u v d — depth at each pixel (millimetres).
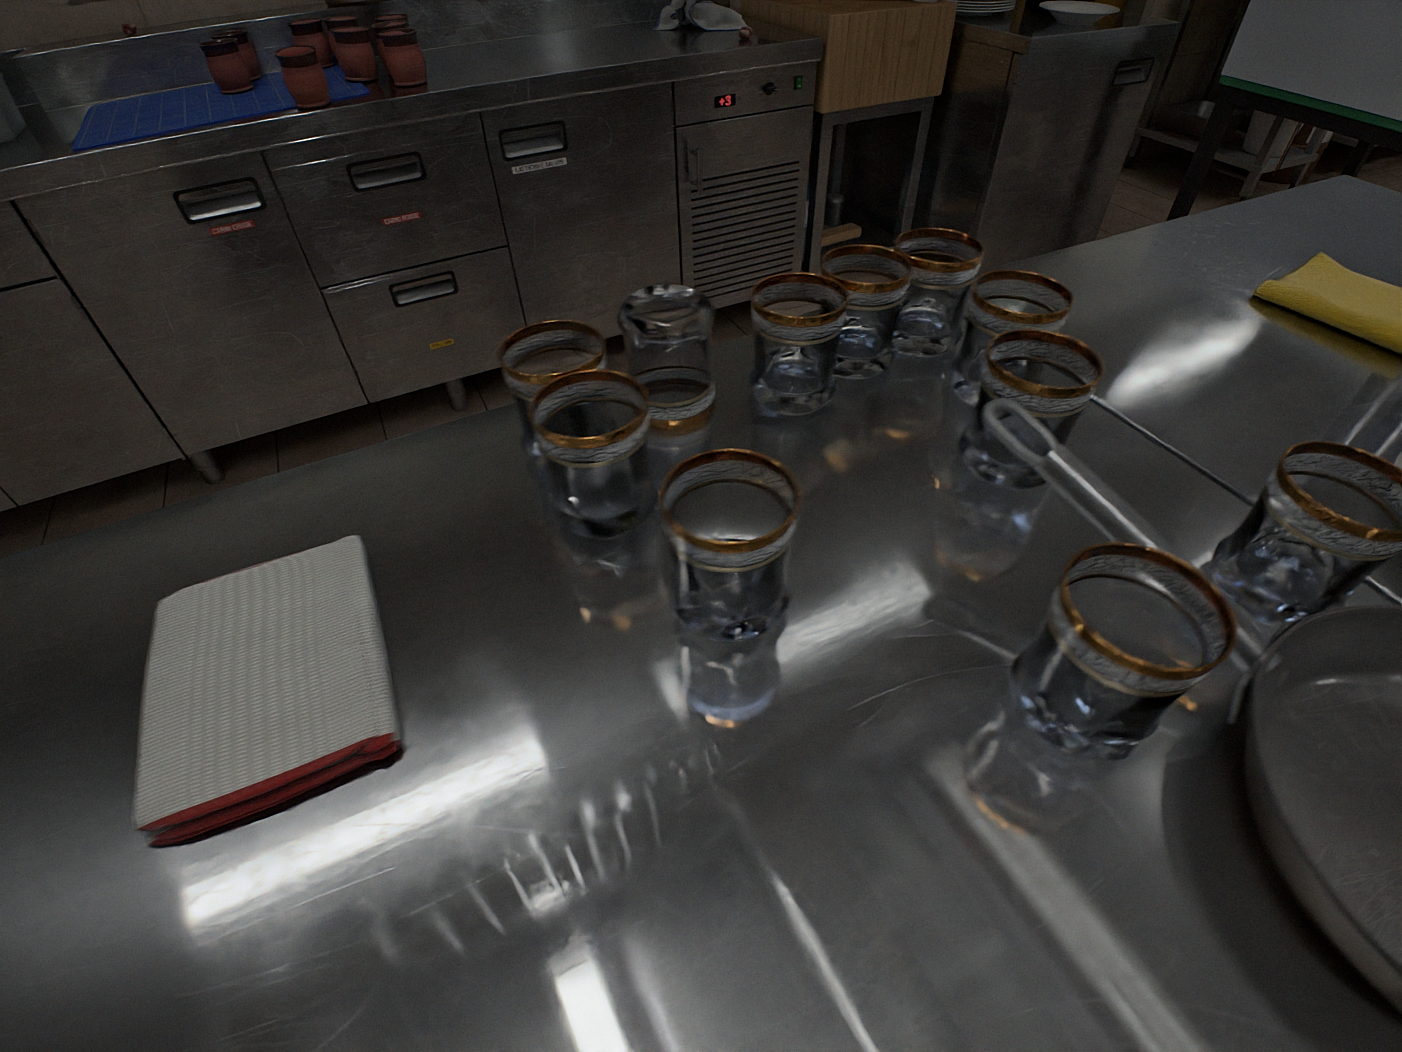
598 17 1965
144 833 344
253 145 1384
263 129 1374
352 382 1822
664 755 370
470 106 1519
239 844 340
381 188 1561
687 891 321
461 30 1839
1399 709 372
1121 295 725
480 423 589
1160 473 520
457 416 2092
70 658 424
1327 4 1650
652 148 1784
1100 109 2031
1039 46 1769
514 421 590
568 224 1815
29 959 302
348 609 430
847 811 346
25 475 1590
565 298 1947
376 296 1710
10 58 1560
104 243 1385
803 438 562
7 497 1601
